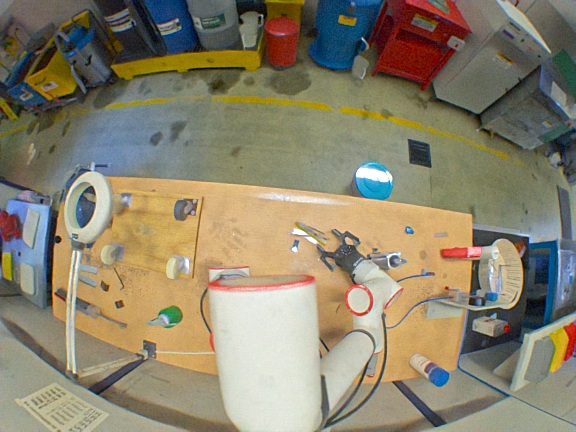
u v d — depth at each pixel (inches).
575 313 19.05
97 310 28.76
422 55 61.56
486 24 35.94
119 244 30.59
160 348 29.35
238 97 73.76
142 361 27.31
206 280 31.36
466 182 72.94
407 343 30.93
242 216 32.91
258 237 32.56
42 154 68.13
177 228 31.40
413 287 32.30
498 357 30.27
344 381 12.37
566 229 73.75
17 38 34.69
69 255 30.50
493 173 74.54
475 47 44.38
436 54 58.83
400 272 32.58
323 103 74.56
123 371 22.61
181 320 29.99
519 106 50.84
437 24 45.53
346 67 74.42
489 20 34.02
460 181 72.83
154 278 30.99
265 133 71.94
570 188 79.00
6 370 7.50
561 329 17.18
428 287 32.37
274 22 59.34
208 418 18.82
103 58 60.60
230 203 33.11
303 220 33.16
